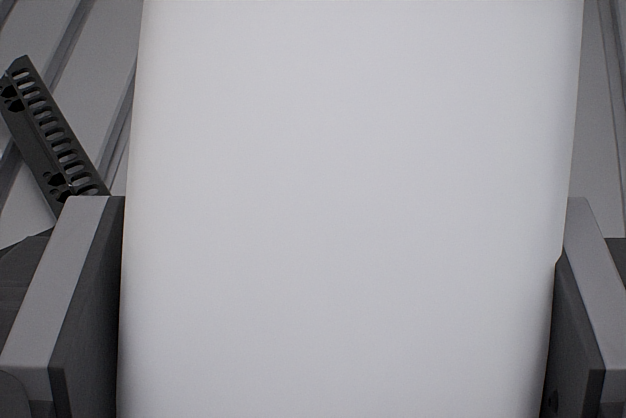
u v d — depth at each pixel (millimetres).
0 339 108
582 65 480
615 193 423
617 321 103
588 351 99
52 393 99
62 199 416
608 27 519
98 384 113
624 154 456
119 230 125
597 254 114
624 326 102
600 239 117
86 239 118
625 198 437
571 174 432
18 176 445
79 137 460
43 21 522
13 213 430
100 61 496
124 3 528
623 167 450
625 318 103
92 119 467
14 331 102
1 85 468
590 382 97
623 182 444
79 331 104
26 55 482
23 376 98
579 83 471
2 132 465
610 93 467
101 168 453
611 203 419
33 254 123
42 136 429
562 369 108
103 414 115
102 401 114
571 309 105
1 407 90
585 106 460
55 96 480
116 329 123
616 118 472
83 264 113
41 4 532
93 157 450
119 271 125
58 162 417
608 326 102
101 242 117
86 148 455
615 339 100
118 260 125
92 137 459
